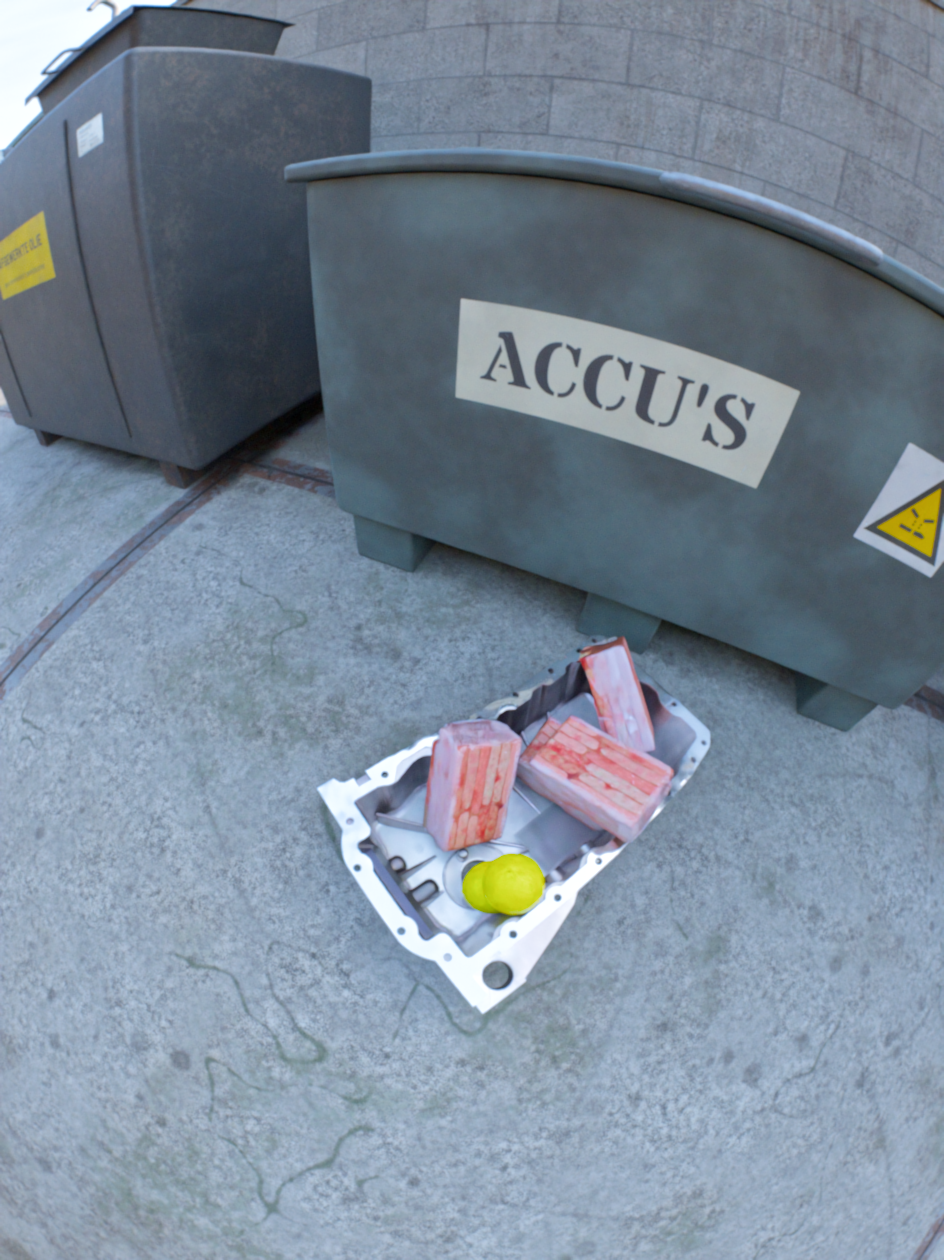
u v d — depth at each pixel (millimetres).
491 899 383
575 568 630
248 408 923
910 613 428
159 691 631
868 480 366
